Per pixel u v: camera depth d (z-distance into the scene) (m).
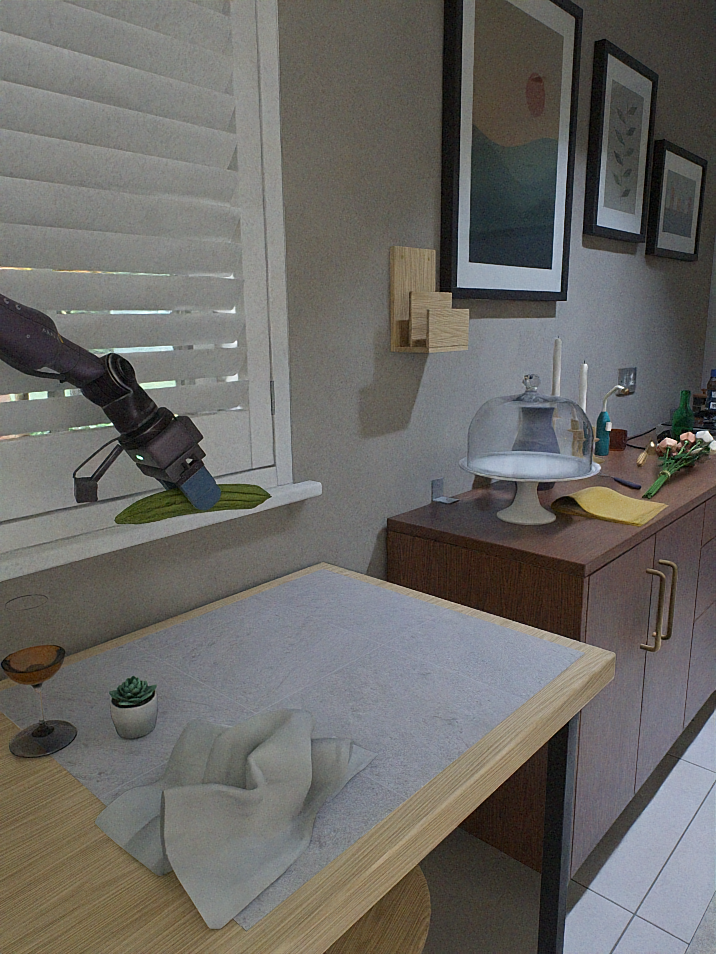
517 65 1.597
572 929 1.411
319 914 0.548
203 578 1.161
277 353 1.215
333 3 1.200
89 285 0.955
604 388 2.269
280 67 1.135
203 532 1.148
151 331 1.042
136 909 0.553
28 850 0.617
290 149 1.174
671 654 1.655
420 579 1.451
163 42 0.982
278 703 0.846
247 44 1.088
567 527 1.405
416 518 1.481
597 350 2.189
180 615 1.105
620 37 2.014
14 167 0.880
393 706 0.836
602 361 2.229
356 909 0.581
